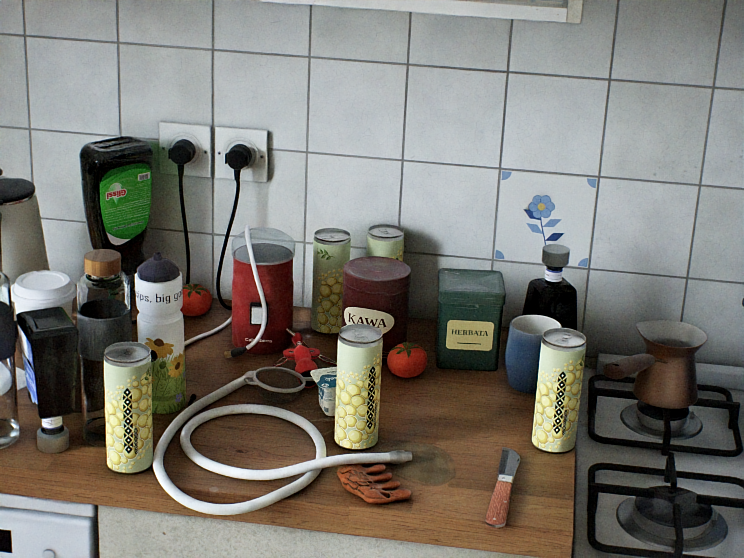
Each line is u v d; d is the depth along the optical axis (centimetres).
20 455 174.9
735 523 176.3
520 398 195.7
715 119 202.3
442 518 165.3
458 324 200.6
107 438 171.1
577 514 176.8
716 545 171.3
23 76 216.2
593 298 215.3
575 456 191.2
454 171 211.2
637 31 199.3
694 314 213.7
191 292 216.0
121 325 172.0
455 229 214.6
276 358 204.7
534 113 206.0
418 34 204.3
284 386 196.2
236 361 203.2
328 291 210.4
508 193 211.1
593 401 202.0
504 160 209.4
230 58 210.1
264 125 213.1
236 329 205.9
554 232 212.3
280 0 173.6
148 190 214.2
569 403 178.3
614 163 207.0
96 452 176.4
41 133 219.3
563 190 209.6
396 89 207.9
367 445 179.4
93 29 211.6
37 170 221.7
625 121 204.4
